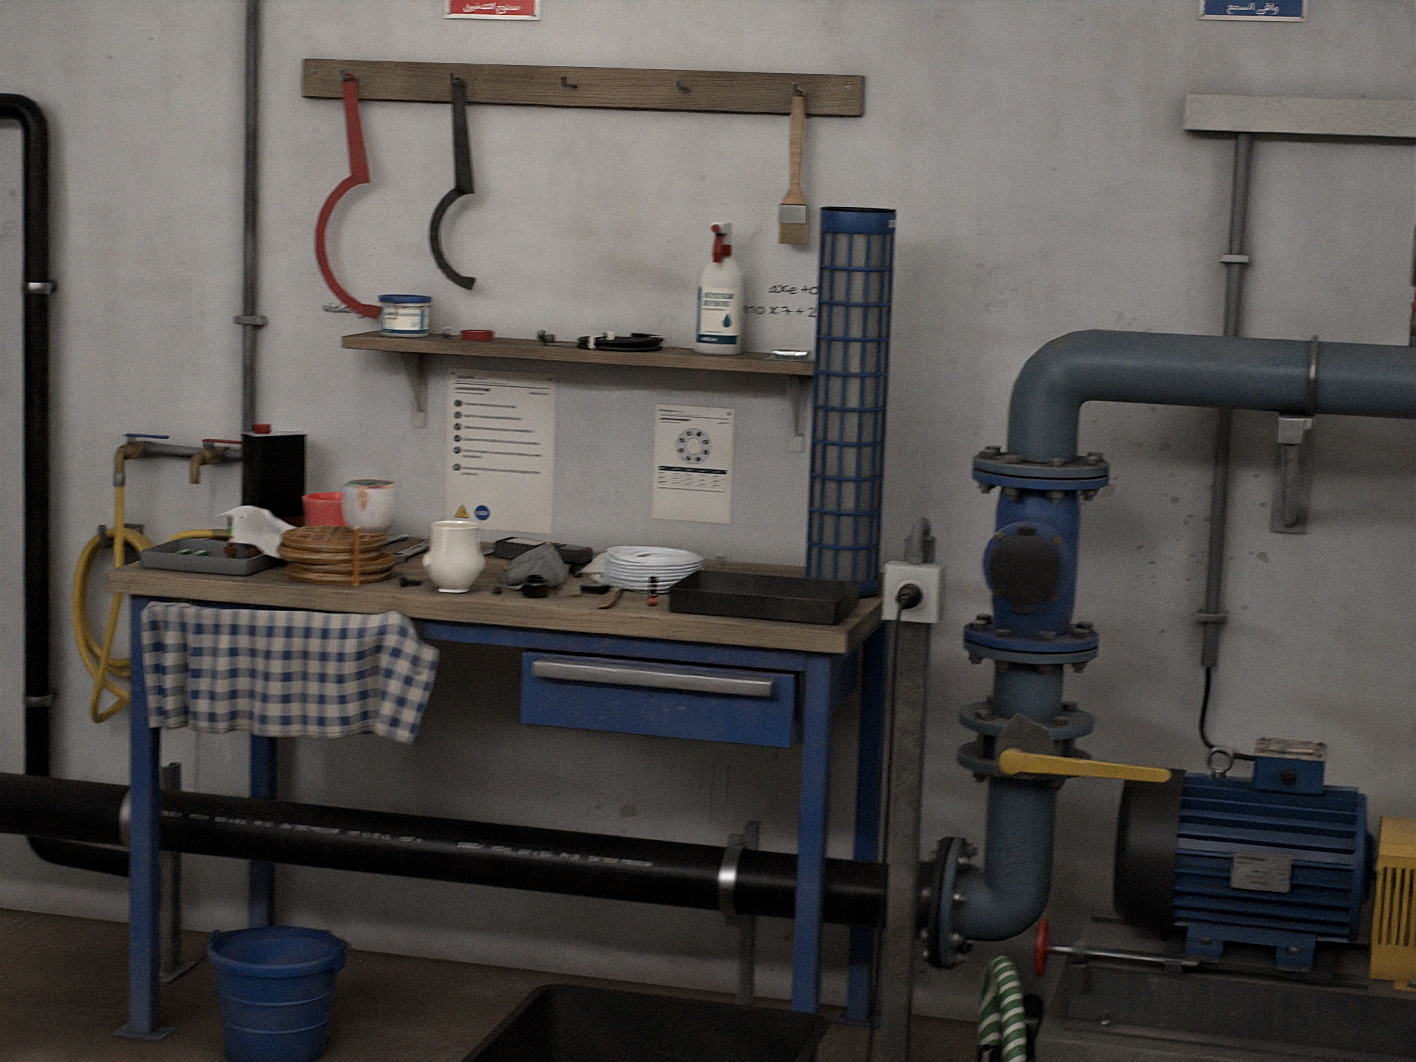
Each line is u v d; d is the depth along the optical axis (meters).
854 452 4.331
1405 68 4.336
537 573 4.297
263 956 4.527
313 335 4.879
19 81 4.955
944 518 4.633
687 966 4.871
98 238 4.959
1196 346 4.071
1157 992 4.116
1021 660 4.136
